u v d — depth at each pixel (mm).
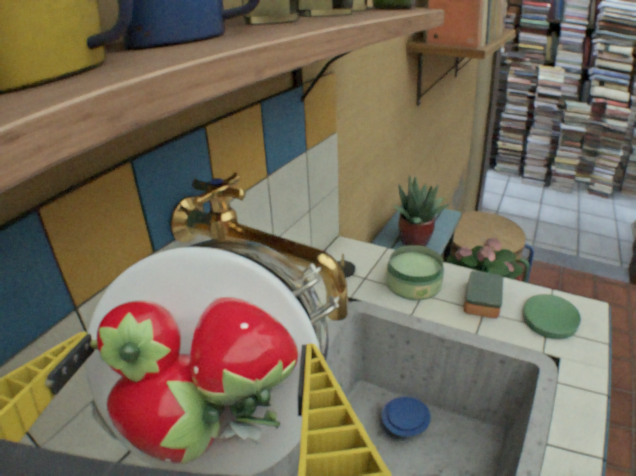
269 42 276
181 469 164
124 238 446
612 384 1589
